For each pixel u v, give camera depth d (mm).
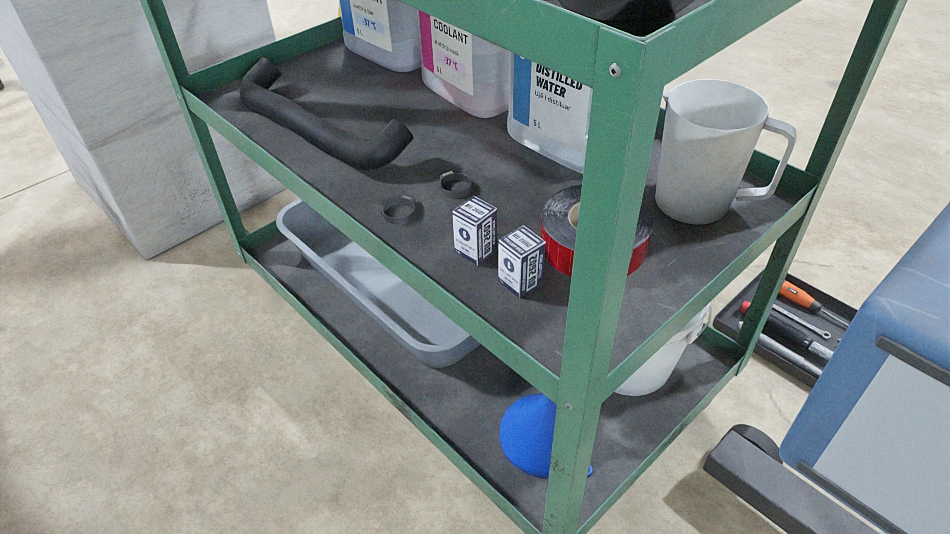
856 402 468
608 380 669
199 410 1280
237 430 1246
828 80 2096
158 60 1363
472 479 1022
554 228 818
